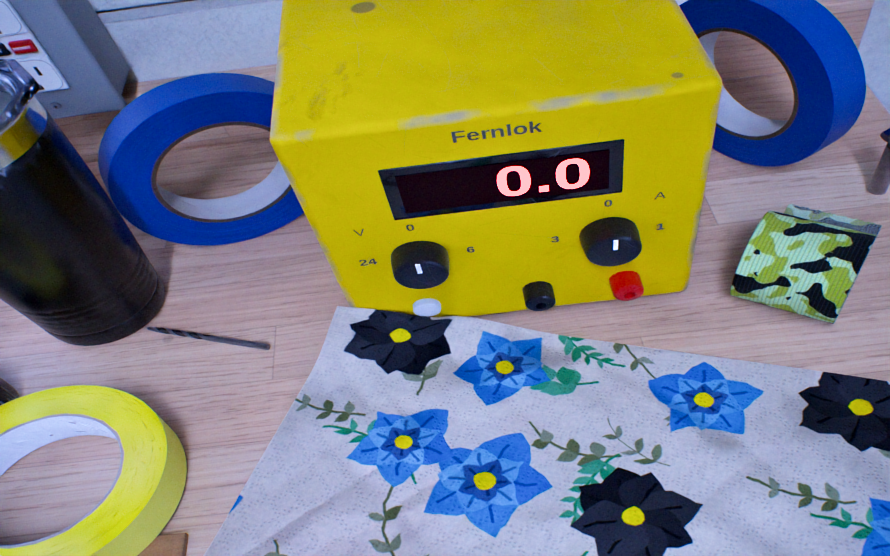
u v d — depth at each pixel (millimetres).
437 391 419
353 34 361
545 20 351
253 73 543
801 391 395
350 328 432
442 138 322
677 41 329
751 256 399
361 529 371
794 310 407
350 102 326
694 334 426
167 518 382
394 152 326
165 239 485
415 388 422
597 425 395
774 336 420
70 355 466
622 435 389
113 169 433
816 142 451
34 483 410
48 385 453
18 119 350
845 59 418
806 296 393
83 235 402
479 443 394
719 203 490
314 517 378
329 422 414
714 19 450
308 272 490
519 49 338
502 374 421
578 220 372
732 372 406
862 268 443
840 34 416
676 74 314
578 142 329
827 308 392
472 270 400
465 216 364
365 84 333
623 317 439
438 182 342
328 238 370
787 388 397
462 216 364
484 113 314
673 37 331
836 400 389
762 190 493
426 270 372
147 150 433
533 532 361
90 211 402
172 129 429
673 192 361
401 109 319
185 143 581
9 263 388
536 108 313
